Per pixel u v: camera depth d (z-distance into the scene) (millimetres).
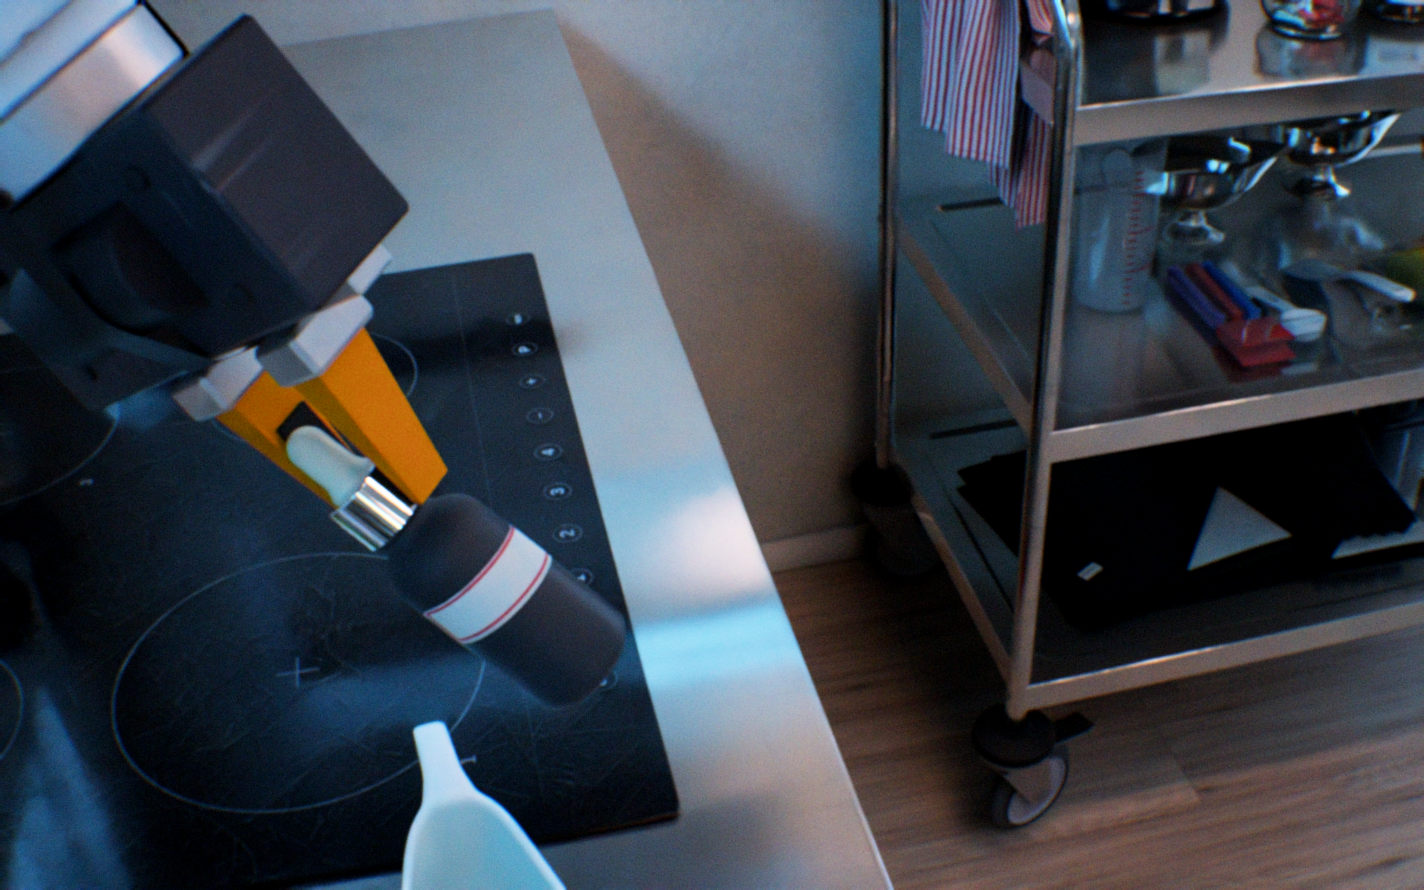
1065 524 1929
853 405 2171
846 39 1876
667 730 847
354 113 1549
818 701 860
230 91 327
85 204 345
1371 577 1837
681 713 857
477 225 1336
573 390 1122
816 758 825
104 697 877
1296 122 1953
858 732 2022
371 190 348
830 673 2114
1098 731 1998
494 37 1697
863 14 1862
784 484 2221
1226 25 1506
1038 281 1779
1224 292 1720
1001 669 1782
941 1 1500
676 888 759
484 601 400
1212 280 1742
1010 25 1433
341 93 1593
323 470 394
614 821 790
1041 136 1523
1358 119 1941
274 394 405
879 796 1931
